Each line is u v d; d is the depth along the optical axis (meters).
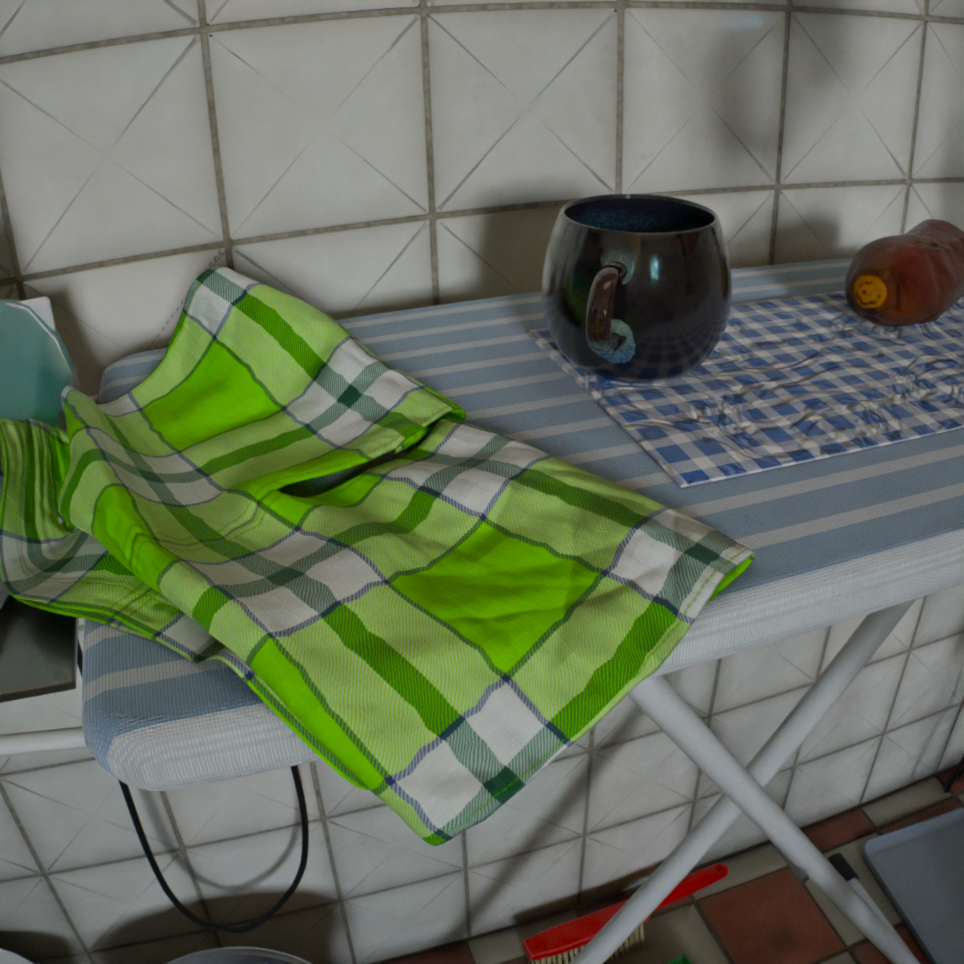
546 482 0.400
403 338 0.585
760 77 0.714
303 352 0.501
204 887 0.963
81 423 0.428
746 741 1.123
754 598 0.359
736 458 0.443
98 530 0.380
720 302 0.485
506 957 1.126
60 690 0.348
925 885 1.164
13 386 0.440
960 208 0.838
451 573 0.371
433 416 0.461
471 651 0.330
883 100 0.756
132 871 0.920
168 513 0.398
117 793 0.864
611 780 1.075
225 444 0.463
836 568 0.371
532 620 0.343
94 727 0.309
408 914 1.089
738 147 0.739
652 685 0.571
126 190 0.615
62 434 0.473
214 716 0.311
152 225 0.632
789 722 0.751
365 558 0.360
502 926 1.161
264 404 0.498
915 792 1.313
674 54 0.685
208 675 0.326
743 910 1.166
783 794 1.214
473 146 0.676
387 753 0.304
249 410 0.494
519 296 0.644
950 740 1.305
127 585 0.369
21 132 0.572
